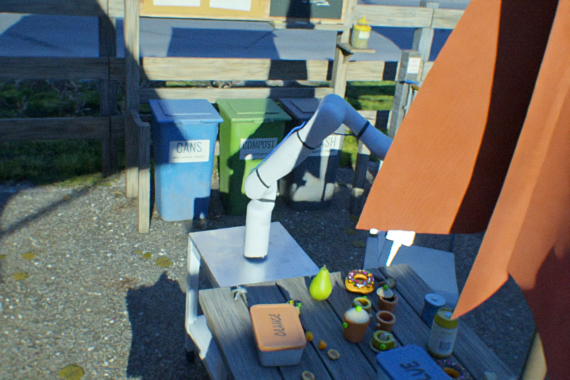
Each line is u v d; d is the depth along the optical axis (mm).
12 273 3122
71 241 3455
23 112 5579
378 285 1947
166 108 3616
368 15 4388
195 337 2488
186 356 2667
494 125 969
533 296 867
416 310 1846
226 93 3987
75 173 4210
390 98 6913
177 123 3508
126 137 3858
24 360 2573
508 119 957
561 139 832
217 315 1724
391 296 1809
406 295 1912
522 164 873
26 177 4091
